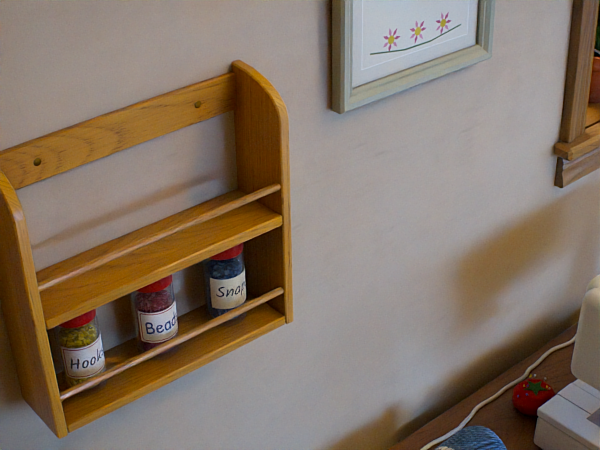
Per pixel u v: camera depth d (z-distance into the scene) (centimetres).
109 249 98.3
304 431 134.5
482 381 161.6
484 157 136.5
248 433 126.8
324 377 132.5
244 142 104.0
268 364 123.8
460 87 126.9
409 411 150.3
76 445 107.8
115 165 96.5
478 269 146.9
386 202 126.3
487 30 122.7
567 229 160.3
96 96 91.9
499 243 147.9
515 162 142.2
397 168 125.0
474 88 129.0
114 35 90.5
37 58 86.1
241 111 102.4
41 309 87.6
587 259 169.4
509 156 140.5
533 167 145.9
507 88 133.8
